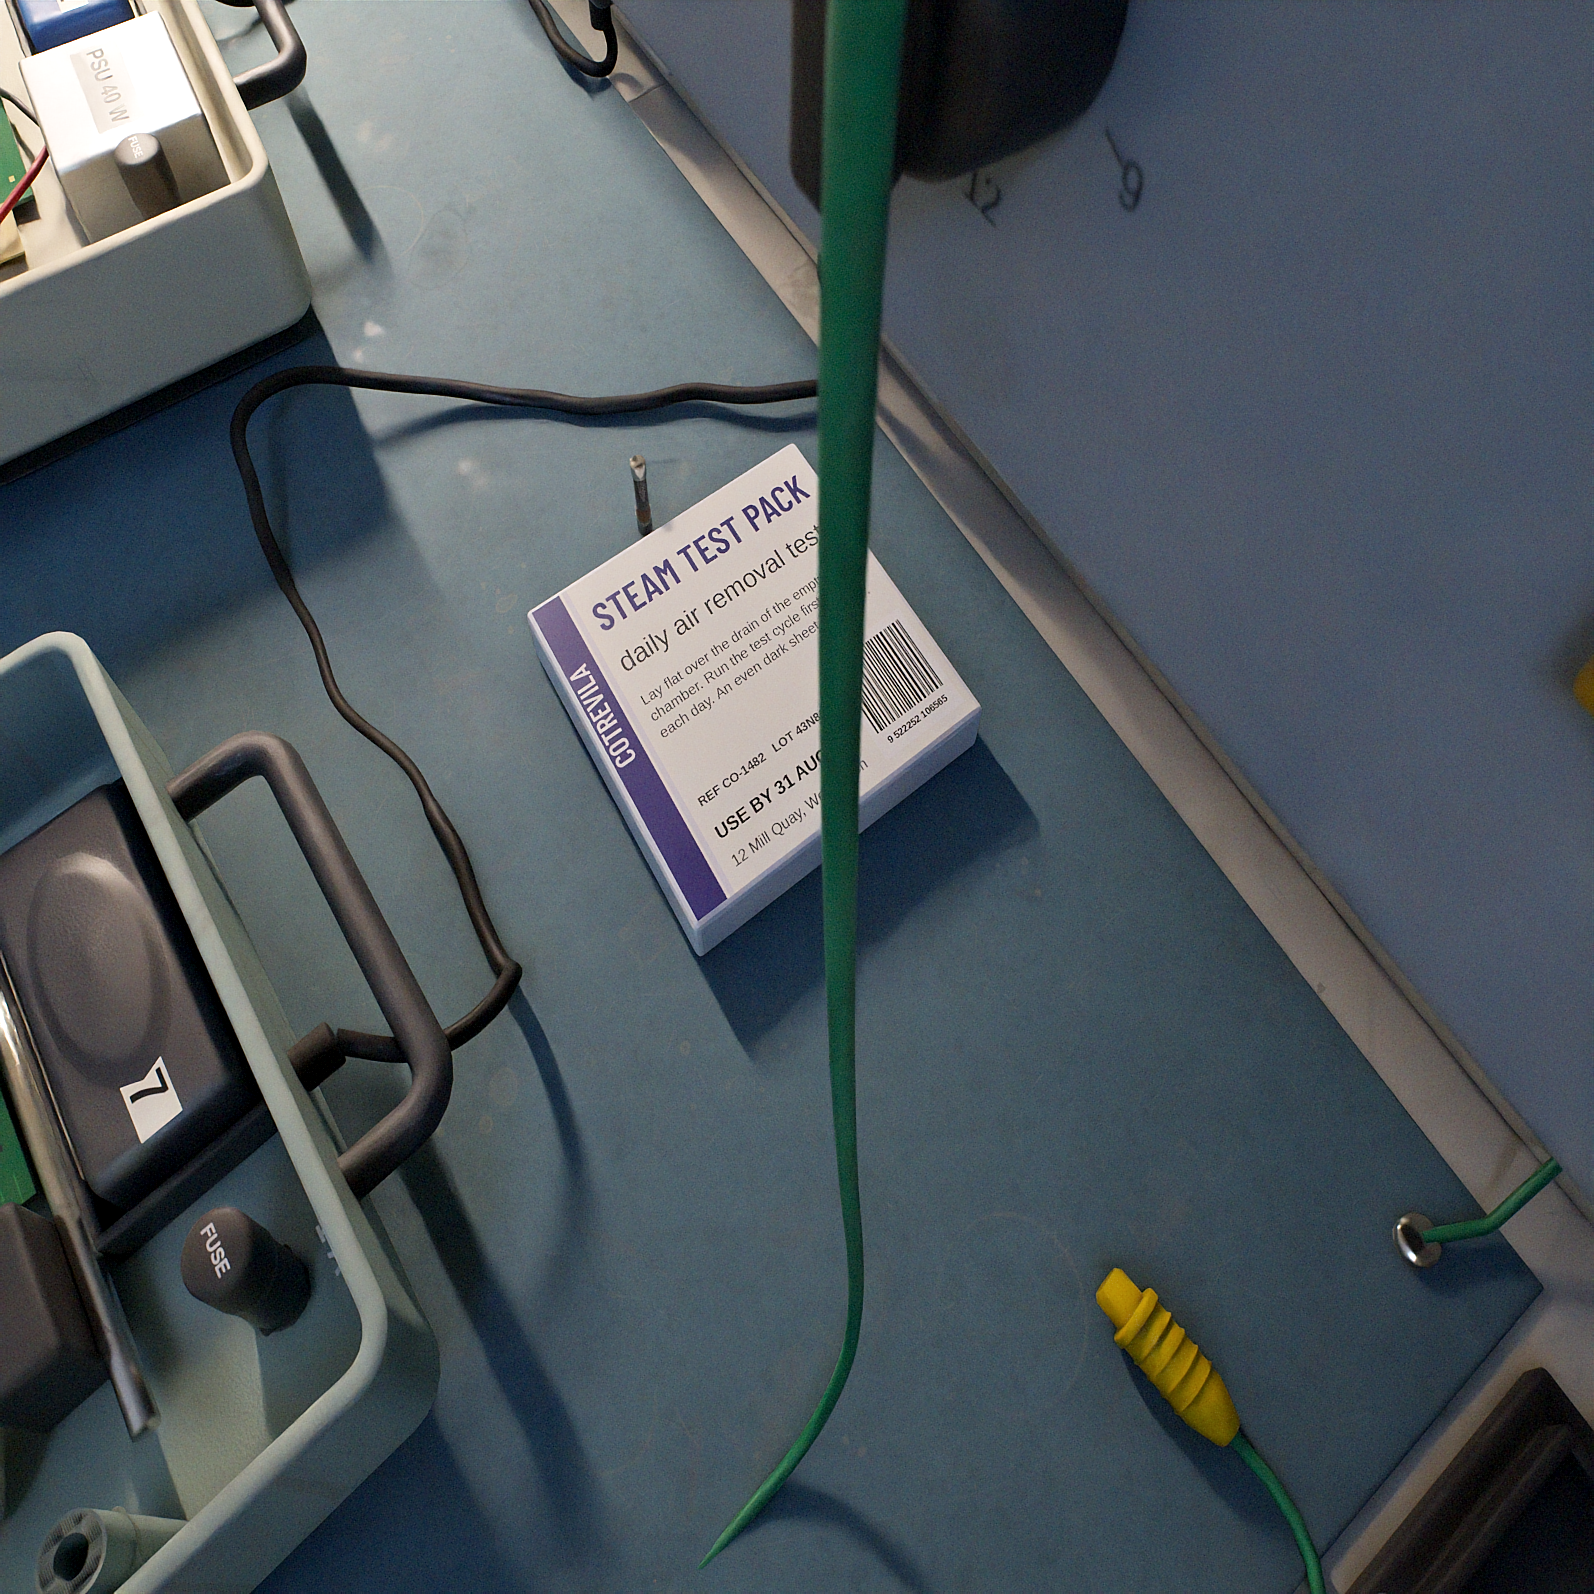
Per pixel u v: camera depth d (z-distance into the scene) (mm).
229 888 396
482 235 536
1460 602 90
